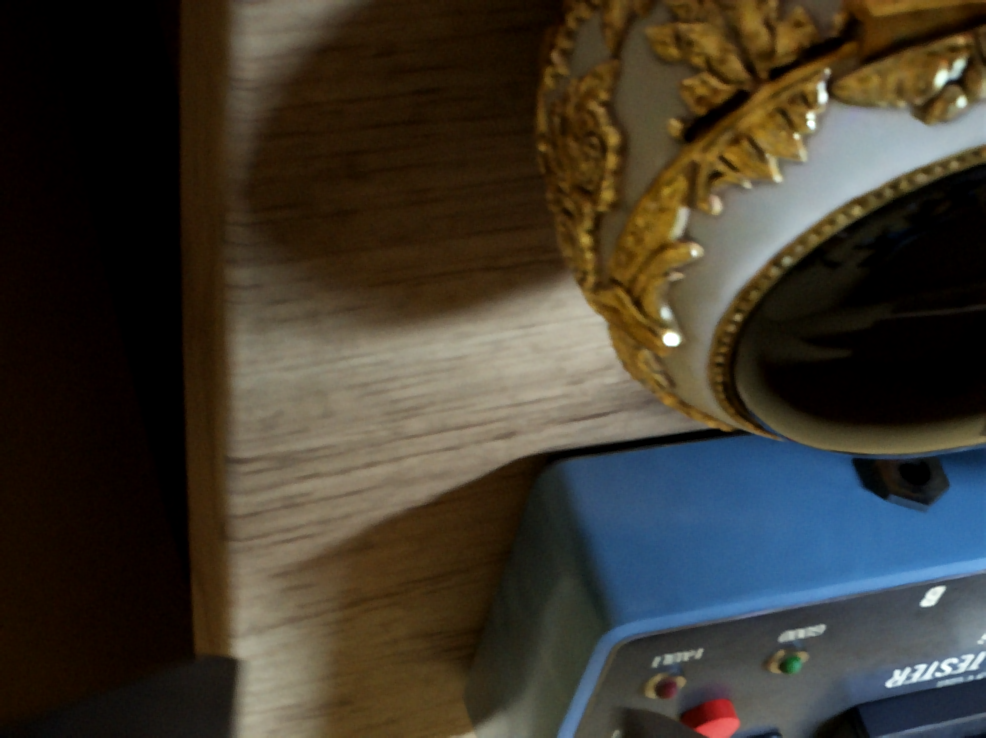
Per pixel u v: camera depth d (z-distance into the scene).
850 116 0.219
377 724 0.427
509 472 0.358
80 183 0.585
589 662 0.349
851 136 0.220
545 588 0.360
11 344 0.550
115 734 0.057
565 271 0.311
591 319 0.325
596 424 0.355
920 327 0.232
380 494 0.347
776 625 0.363
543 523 0.354
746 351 0.237
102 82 0.543
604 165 0.232
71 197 0.581
